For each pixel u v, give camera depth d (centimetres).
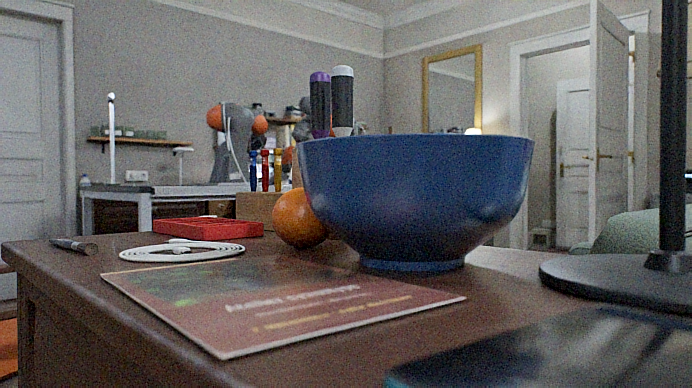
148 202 223.3
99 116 382.4
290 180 463.7
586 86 569.0
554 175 621.1
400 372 14.8
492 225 34.9
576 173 577.7
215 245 50.5
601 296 26.9
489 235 36.5
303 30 518.2
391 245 35.3
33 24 361.3
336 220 35.8
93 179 379.9
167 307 25.4
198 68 437.9
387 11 570.7
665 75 30.6
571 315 21.1
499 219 34.8
